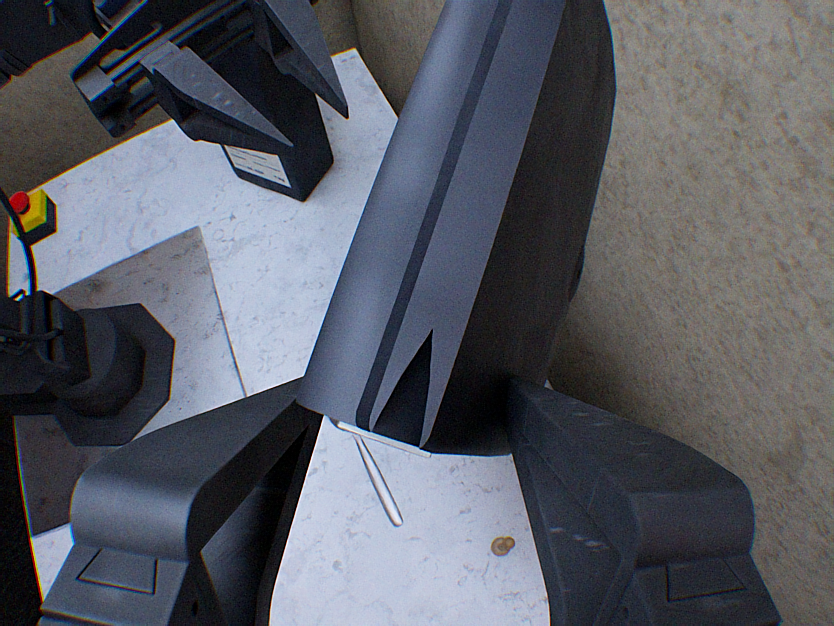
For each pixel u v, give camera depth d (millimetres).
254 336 726
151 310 743
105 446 659
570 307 701
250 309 744
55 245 832
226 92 241
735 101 293
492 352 120
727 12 263
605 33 147
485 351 117
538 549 112
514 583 568
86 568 65
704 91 316
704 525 67
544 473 118
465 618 555
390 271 116
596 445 90
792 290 311
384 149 849
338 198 814
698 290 419
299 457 122
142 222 831
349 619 564
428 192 118
